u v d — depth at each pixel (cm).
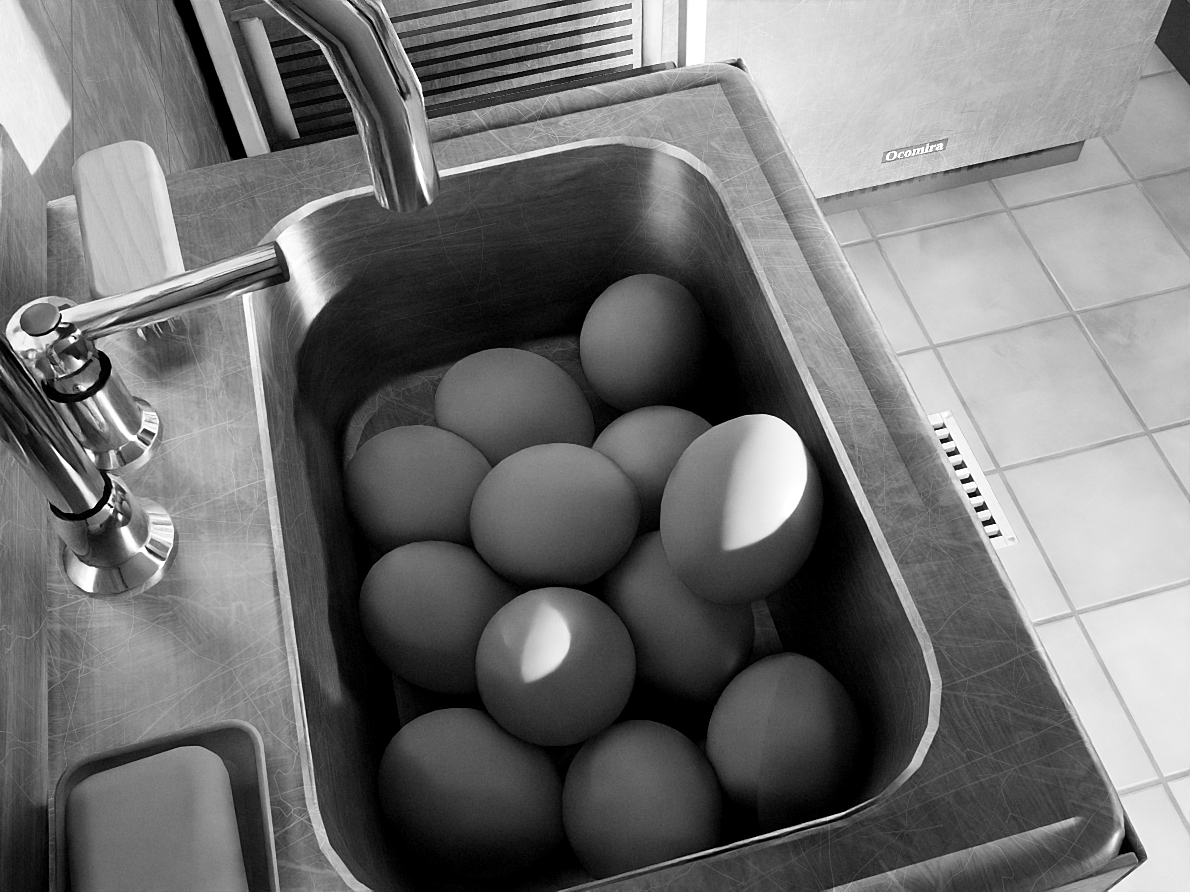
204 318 50.9
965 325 159.5
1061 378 154.1
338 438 61.4
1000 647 41.0
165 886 34.9
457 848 45.5
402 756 46.5
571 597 47.3
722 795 47.2
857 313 49.2
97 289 47.5
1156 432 148.9
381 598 50.1
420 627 49.4
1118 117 160.9
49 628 43.0
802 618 53.2
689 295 57.8
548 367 57.2
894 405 46.6
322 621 47.5
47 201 60.7
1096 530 141.6
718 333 57.7
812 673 46.7
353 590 55.0
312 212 54.5
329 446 59.4
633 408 59.1
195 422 47.9
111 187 50.6
